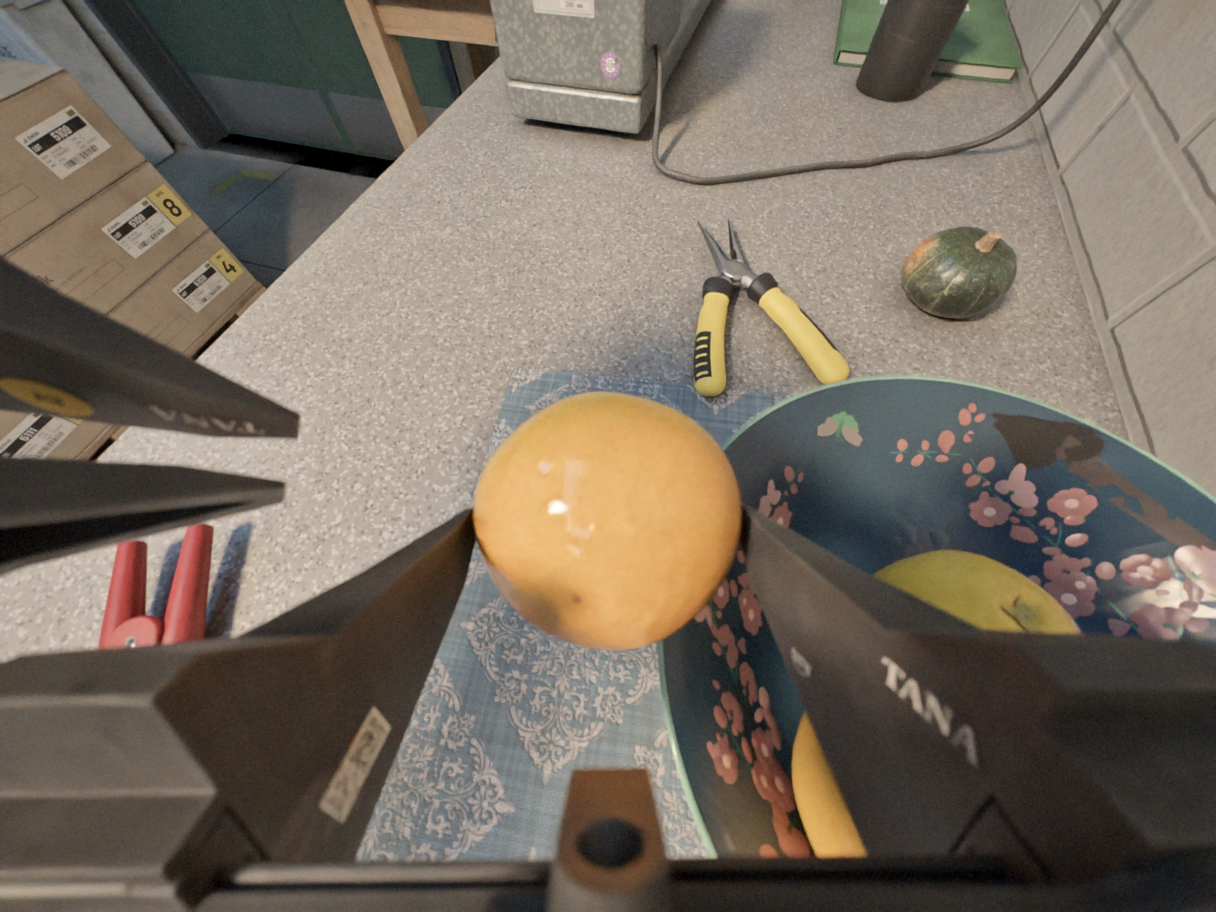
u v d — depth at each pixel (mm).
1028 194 415
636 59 404
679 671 152
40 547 73
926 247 321
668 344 332
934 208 408
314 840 68
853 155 455
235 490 77
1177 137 313
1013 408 202
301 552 258
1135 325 307
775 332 336
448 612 108
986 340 328
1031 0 562
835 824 122
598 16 385
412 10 1032
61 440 1134
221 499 78
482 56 1485
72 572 255
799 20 631
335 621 73
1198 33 319
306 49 1795
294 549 259
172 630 219
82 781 50
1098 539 193
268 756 59
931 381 207
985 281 300
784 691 193
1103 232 355
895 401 209
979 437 207
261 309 360
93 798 51
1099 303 340
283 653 60
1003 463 207
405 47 1673
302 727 65
